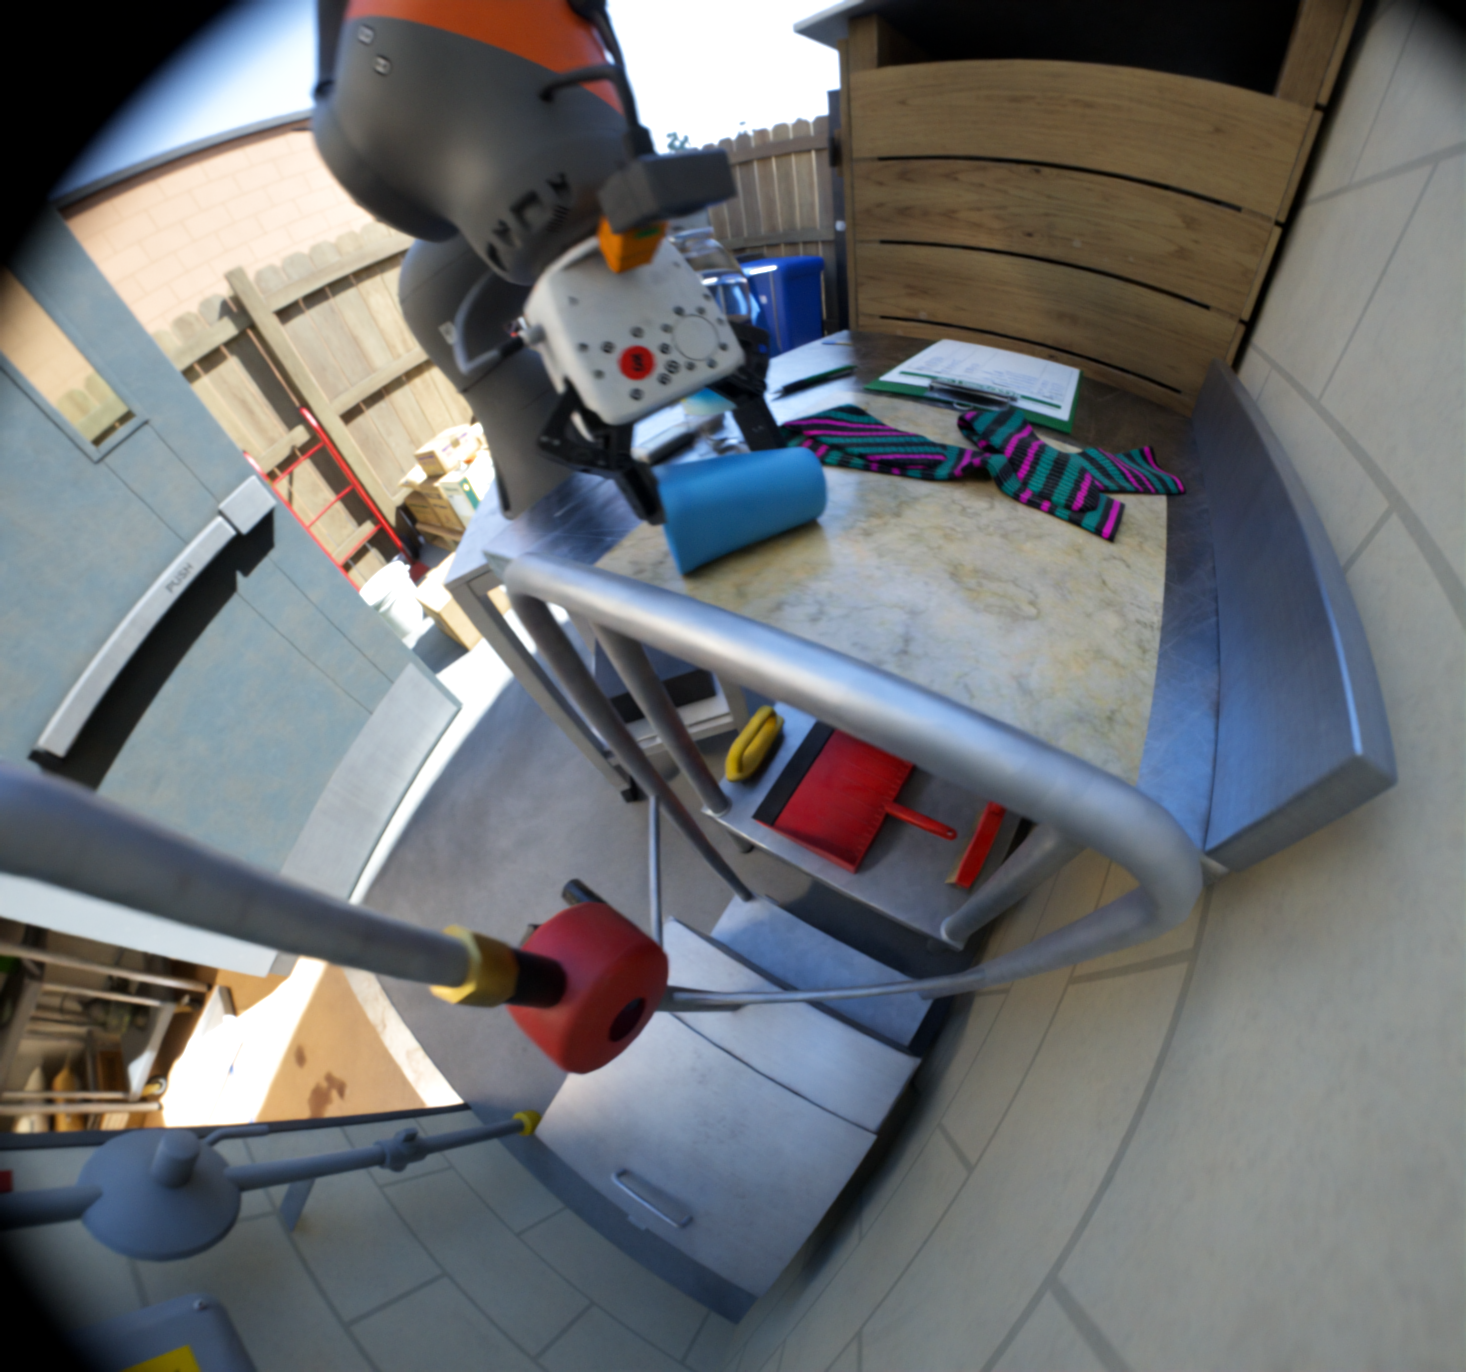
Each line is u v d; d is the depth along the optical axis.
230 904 0.060
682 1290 0.609
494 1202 0.561
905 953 0.988
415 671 1.140
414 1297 0.262
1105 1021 0.283
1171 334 0.395
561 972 0.232
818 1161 0.516
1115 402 0.442
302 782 0.831
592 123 0.079
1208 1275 0.075
